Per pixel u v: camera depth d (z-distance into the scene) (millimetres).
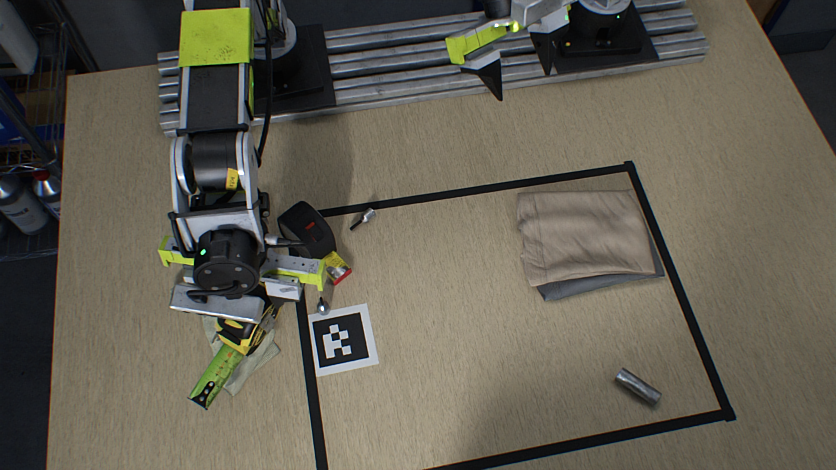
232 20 720
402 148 1182
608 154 1185
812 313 1054
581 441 956
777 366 1013
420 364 1003
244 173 643
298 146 1179
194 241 678
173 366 994
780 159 1187
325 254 1057
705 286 1071
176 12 1826
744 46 1309
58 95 1645
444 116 1216
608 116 1223
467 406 975
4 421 1791
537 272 1059
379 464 936
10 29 1558
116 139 1178
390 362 1003
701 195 1150
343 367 998
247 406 969
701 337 1031
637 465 942
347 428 958
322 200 1130
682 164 1178
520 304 1050
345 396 979
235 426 956
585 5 1177
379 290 1056
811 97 2357
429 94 1217
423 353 1011
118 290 1047
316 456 939
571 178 1160
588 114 1224
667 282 1073
